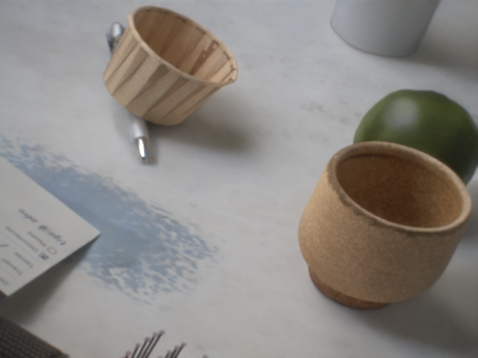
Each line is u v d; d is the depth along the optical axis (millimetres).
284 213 765
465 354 710
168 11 807
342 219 671
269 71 879
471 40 982
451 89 920
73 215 711
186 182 765
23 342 610
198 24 815
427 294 741
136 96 775
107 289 680
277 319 694
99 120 790
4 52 820
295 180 793
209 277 706
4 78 799
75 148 763
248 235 742
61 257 677
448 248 681
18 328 617
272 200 772
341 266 683
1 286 636
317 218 687
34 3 871
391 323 715
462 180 766
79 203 726
